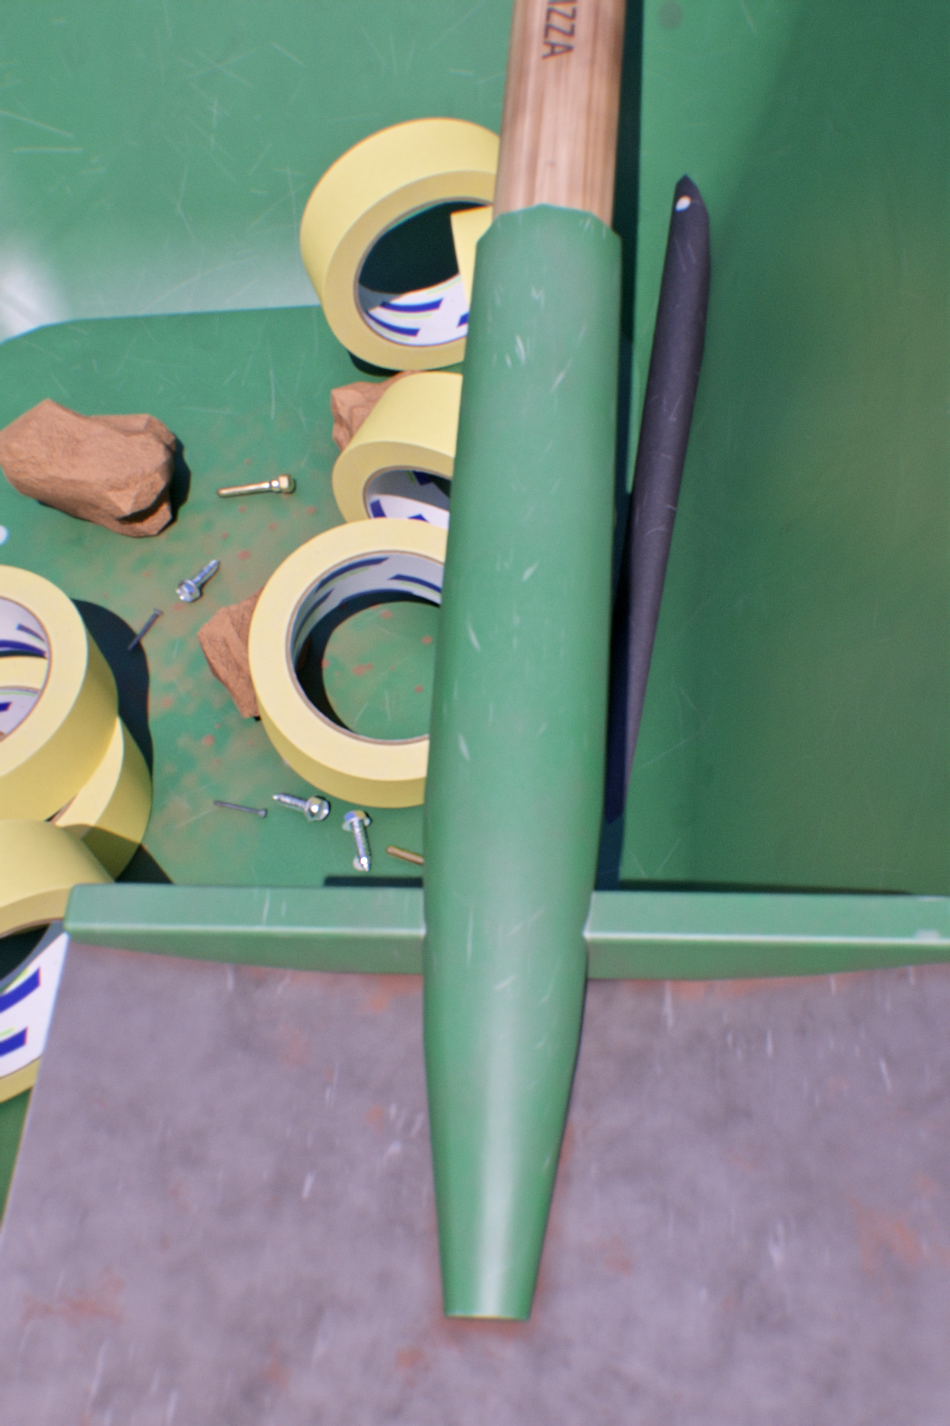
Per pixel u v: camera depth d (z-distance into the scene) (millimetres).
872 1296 322
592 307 421
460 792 363
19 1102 628
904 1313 318
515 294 421
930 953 349
